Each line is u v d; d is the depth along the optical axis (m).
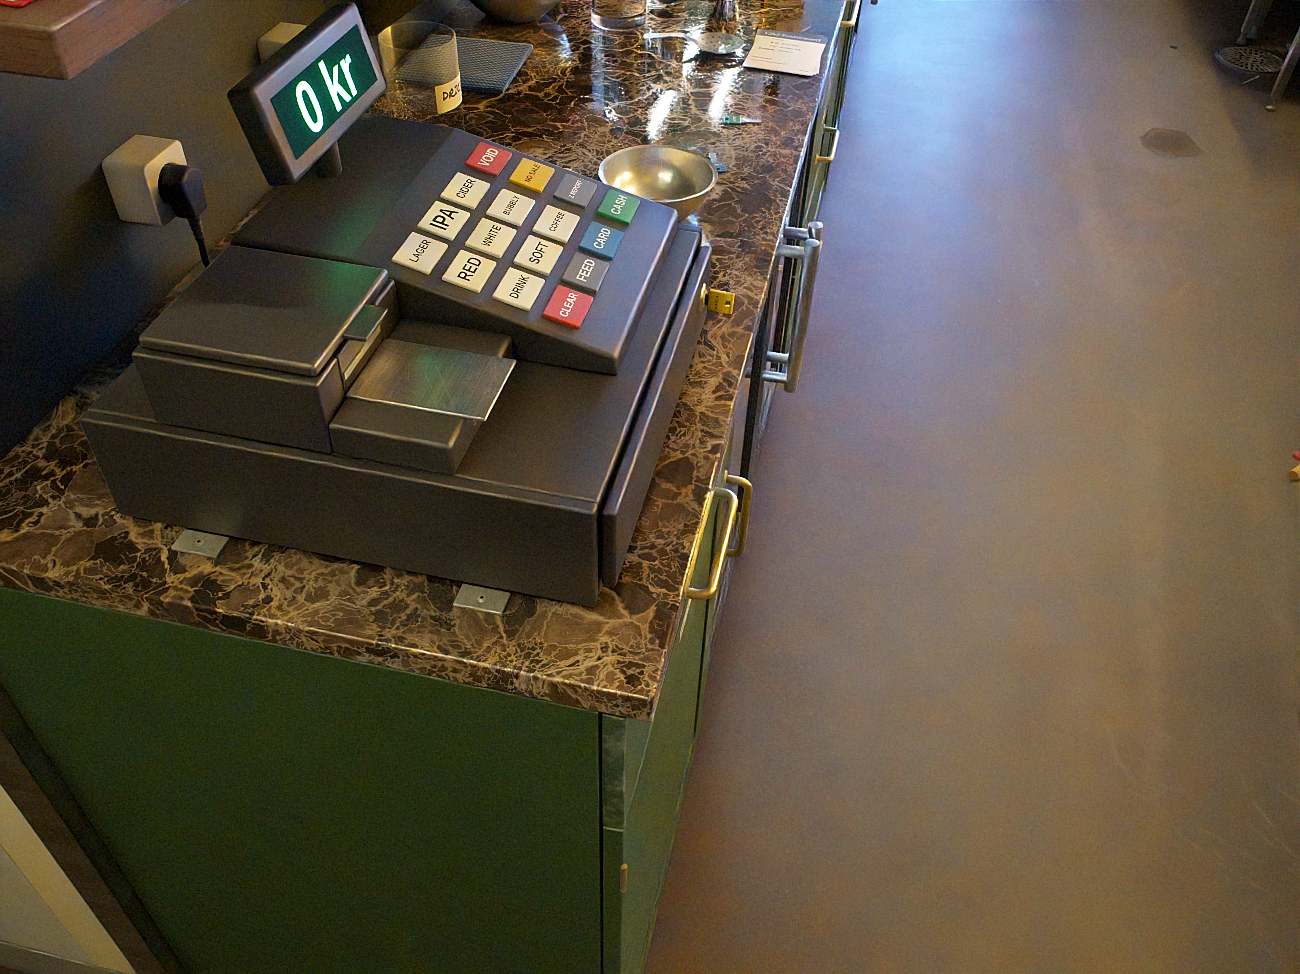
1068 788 1.783
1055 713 1.891
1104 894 1.652
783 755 1.813
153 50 1.052
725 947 1.576
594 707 0.805
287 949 1.291
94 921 1.317
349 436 0.784
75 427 0.978
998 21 4.264
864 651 1.977
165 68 1.074
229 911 1.250
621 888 0.989
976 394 2.537
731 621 2.019
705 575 1.356
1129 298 2.853
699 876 1.653
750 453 1.894
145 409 0.834
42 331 0.971
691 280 1.009
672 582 0.865
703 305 1.045
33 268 0.947
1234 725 1.884
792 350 1.747
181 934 1.338
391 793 0.967
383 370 0.825
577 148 1.401
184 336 0.774
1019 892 1.650
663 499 0.933
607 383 0.874
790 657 1.962
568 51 1.628
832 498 2.267
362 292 0.821
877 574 2.115
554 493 0.781
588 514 0.769
